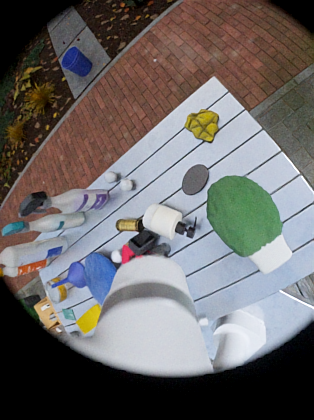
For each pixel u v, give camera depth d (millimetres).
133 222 538
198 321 116
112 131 1580
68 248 710
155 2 1533
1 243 2398
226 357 342
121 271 162
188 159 522
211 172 493
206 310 467
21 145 2216
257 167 464
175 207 526
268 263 395
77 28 1996
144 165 579
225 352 362
